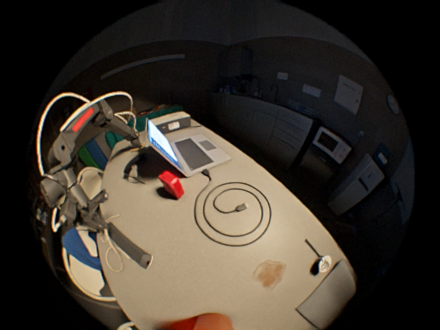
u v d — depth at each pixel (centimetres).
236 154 48.9
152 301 8.8
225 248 22.8
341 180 98.6
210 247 22.9
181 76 146.0
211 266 19.3
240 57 103.0
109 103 96.0
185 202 31.6
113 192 31.4
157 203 30.6
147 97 143.8
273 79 117.5
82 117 8.4
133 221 25.1
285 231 25.0
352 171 76.3
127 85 96.1
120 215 25.5
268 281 15.4
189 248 22.3
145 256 17.3
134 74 86.8
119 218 24.7
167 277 15.7
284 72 92.0
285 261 18.7
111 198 29.4
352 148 67.1
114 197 29.9
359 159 60.2
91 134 103.0
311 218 26.8
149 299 9.0
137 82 105.0
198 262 19.9
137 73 89.0
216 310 9.8
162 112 144.9
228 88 152.9
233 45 103.0
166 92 159.4
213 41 90.5
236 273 18.0
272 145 145.7
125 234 21.5
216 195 33.8
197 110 233.8
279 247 21.9
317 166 97.6
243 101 145.4
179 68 127.8
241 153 49.6
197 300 12.0
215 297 13.0
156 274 15.7
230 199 32.9
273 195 33.9
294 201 32.0
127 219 25.1
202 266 19.2
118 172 39.6
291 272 15.9
